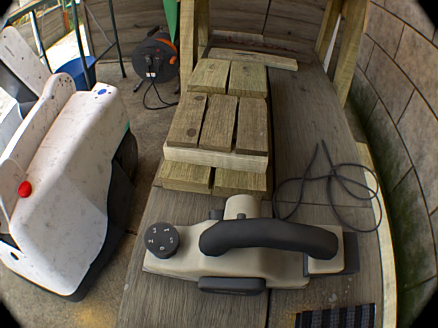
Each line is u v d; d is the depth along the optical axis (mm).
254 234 254
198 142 456
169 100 1196
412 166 668
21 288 522
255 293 304
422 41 517
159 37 1142
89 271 544
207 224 336
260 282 286
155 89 1180
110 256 678
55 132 503
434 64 477
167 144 452
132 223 761
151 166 922
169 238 330
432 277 398
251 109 510
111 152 628
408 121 701
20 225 343
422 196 578
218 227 275
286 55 871
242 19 1247
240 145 440
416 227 577
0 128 443
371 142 1026
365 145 1005
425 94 568
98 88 622
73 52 1751
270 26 1253
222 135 456
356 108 1212
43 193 401
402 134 748
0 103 1303
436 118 514
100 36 1391
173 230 339
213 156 450
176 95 1225
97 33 1374
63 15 2054
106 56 1527
